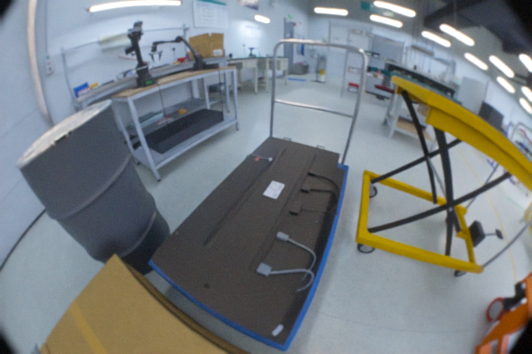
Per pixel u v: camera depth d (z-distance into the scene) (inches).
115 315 10.01
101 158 15.87
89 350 5.27
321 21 217.23
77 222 14.13
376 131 77.02
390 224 24.54
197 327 13.66
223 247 20.57
